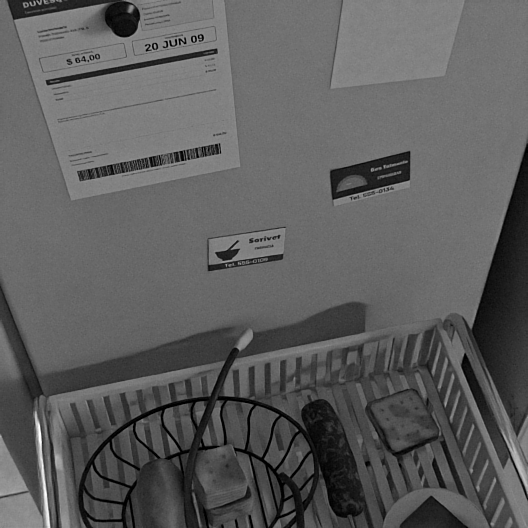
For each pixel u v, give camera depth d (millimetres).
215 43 713
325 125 810
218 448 930
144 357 1029
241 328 1028
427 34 755
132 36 691
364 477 990
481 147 880
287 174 849
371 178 878
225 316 1003
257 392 1035
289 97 775
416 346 1146
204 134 785
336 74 766
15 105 717
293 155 831
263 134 802
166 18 685
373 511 967
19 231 828
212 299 973
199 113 766
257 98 768
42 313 927
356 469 966
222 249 911
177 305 968
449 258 1013
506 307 1232
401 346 1028
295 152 828
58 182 792
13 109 720
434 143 861
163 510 925
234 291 971
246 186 849
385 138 841
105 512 970
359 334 996
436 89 807
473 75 804
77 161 777
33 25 664
